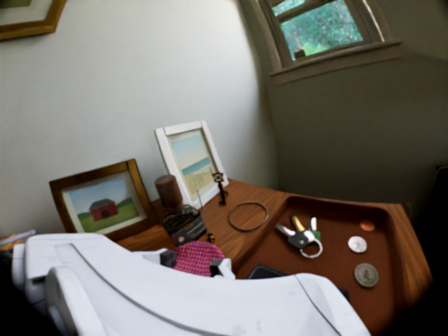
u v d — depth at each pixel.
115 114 0.218
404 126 0.220
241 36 0.617
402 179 0.219
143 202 0.169
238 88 0.538
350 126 0.433
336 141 0.497
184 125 0.253
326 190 0.552
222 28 0.503
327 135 0.530
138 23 0.241
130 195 0.164
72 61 0.135
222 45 0.490
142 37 0.256
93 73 0.176
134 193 0.169
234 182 0.301
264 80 0.745
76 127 0.152
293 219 0.132
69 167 0.133
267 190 0.235
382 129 0.309
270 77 0.711
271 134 0.739
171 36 0.320
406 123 0.211
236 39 0.576
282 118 0.713
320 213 0.125
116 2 0.180
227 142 0.462
